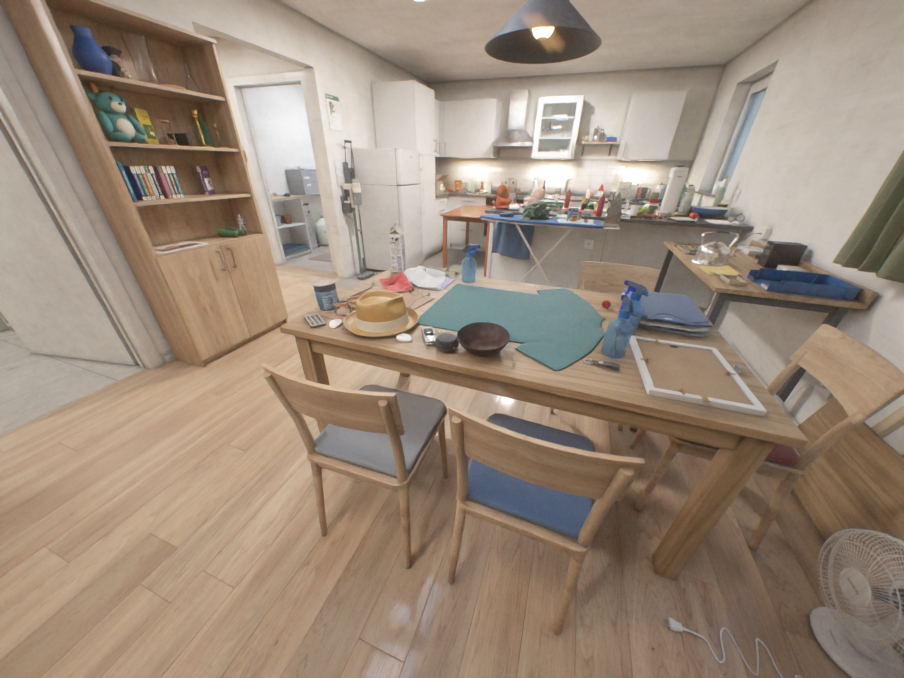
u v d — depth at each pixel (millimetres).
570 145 4504
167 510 1337
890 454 1176
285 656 948
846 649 962
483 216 3029
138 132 1793
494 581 1130
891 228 1278
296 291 3632
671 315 1243
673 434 890
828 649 967
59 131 1640
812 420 1503
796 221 2119
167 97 1997
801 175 2157
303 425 995
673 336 1188
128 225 1816
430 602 1072
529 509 886
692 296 3148
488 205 5022
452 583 1122
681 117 4231
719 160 3789
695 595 1102
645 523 1324
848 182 1765
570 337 1157
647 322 1226
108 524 1280
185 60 2048
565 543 829
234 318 2390
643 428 913
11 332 2666
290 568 1154
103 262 1881
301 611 1044
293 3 2612
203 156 2247
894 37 1652
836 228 1786
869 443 1252
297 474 1503
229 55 3382
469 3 2558
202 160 2246
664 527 1311
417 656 953
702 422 804
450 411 720
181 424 1773
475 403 1975
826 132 2003
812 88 2215
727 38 3122
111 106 1650
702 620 1041
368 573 1145
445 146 5070
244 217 2491
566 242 3319
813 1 2392
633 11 2630
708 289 3074
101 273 1882
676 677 923
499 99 4828
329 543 1233
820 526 1299
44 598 1061
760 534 1198
